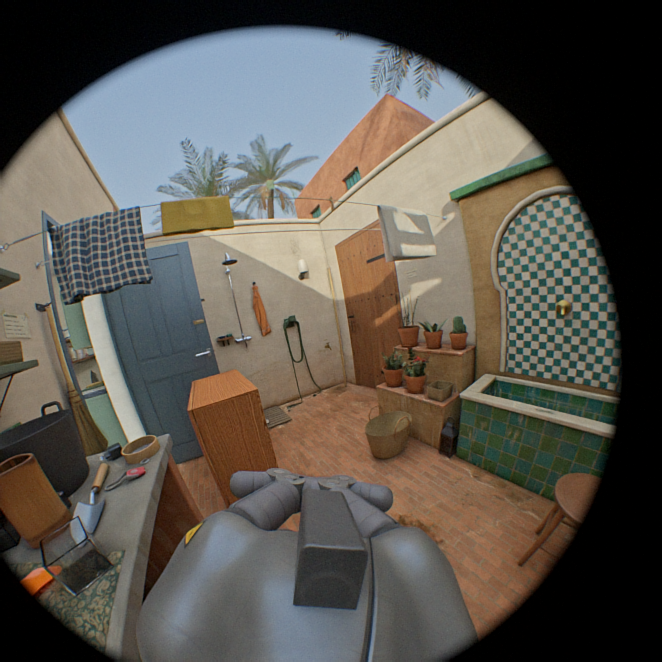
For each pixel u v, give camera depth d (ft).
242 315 8.276
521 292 2.961
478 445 3.449
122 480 1.394
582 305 1.901
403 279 5.949
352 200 6.632
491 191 2.740
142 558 0.834
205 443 3.668
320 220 8.602
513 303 3.182
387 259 3.649
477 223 3.322
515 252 2.815
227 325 8.119
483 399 3.224
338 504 0.173
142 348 5.483
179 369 5.940
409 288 5.852
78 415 2.600
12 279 1.262
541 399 2.907
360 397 8.452
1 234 1.364
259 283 8.335
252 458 4.078
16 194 1.475
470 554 2.010
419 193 4.394
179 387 6.006
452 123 2.691
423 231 3.684
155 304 5.445
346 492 0.360
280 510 0.318
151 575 2.107
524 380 3.257
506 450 2.870
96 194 4.404
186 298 5.756
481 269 3.634
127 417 5.776
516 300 3.105
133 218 2.029
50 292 2.522
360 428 6.295
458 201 3.489
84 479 1.445
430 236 3.722
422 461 4.262
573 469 1.668
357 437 5.883
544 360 2.799
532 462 2.378
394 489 3.779
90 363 8.773
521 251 2.697
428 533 2.642
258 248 8.100
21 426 1.397
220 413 3.711
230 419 3.799
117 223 1.962
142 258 2.176
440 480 3.581
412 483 3.772
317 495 0.192
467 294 4.273
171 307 5.625
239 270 7.969
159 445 1.968
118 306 5.071
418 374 4.894
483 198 2.960
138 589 0.659
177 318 5.731
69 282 1.820
